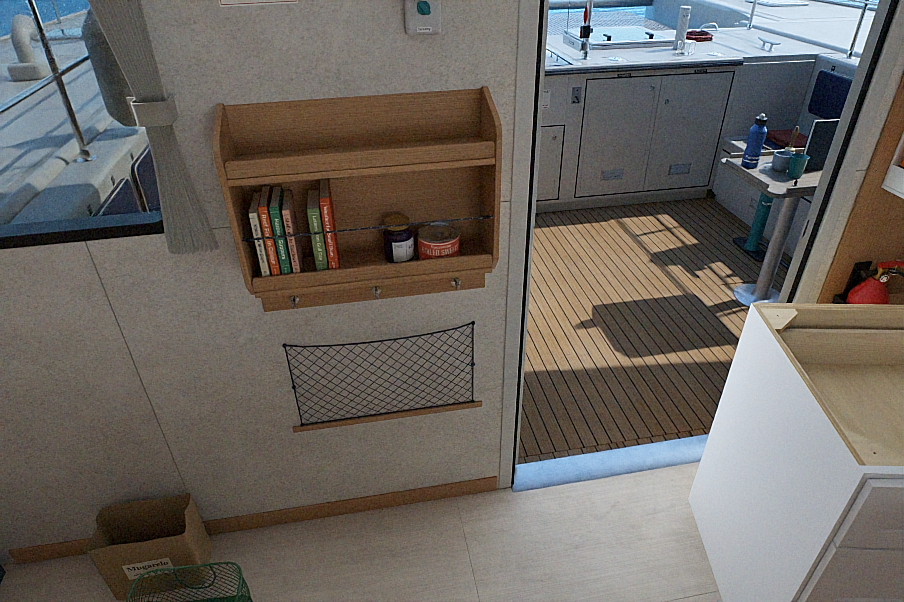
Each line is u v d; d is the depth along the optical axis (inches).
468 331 66.00
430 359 67.22
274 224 49.72
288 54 47.27
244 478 72.26
